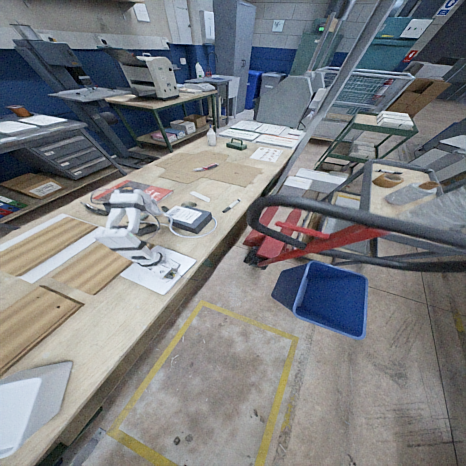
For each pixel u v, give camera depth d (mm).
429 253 568
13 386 265
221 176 797
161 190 685
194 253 508
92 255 474
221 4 2267
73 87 1401
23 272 435
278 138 1196
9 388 264
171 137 2269
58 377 294
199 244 531
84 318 380
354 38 2818
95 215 596
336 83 686
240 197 699
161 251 491
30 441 264
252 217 285
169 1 1805
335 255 335
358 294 748
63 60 1149
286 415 768
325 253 344
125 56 1438
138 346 782
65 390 303
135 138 2333
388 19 2239
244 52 2893
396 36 2345
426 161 1219
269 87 3574
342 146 1702
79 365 326
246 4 2349
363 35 550
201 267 1066
